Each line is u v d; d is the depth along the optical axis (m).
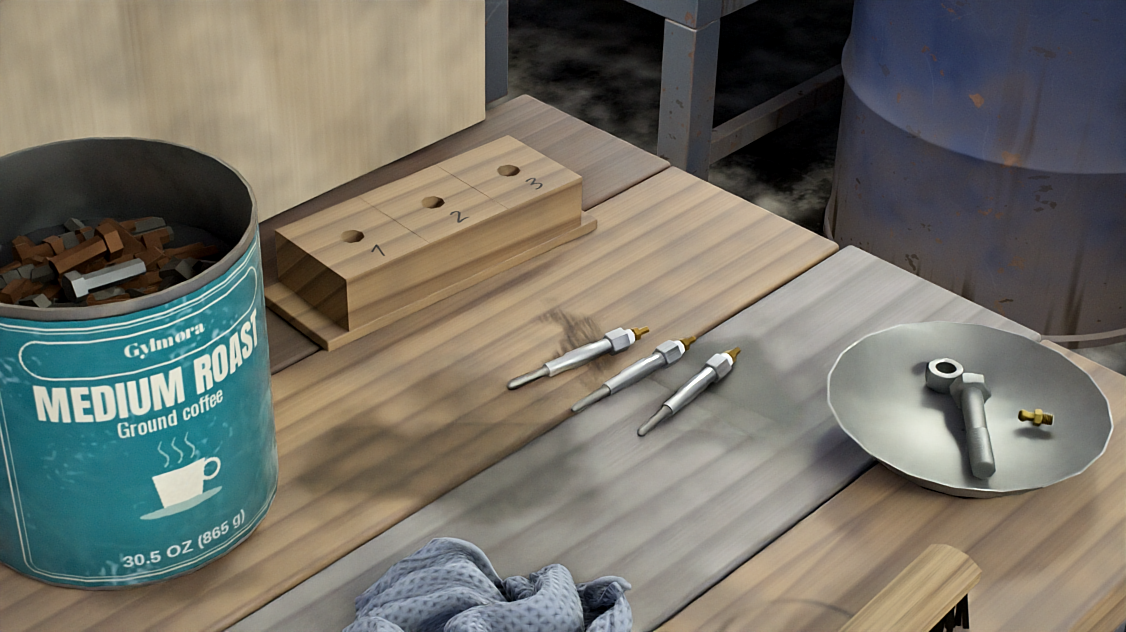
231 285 0.834
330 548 0.912
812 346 1.066
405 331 1.069
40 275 0.867
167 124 1.072
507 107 1.302
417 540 0.919
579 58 3.382
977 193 2.539
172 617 0.869
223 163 0.895
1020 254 2.565
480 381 1.030
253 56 1.099
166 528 0.868
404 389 1.022
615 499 0.949
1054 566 0.912
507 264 1.122
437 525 0.929
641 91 3.278
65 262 0.865
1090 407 0.982
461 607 0.847
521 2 3.579
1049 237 2.543
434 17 1.200
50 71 0.997
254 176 1.140
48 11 0.980
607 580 0.852
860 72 2.648
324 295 1.059
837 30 3.504
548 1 3.585
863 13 2.614
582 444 0.986
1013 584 0.901
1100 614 0.900
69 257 0.866
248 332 0.861
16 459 0.841
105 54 1.019
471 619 0.815
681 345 1.046
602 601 0.852
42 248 0.892
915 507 0.947
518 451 0.978
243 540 0.911
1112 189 2.501
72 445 0.829
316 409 1.006
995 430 0.985
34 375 0.809
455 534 0.923
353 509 0.937
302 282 1.074
